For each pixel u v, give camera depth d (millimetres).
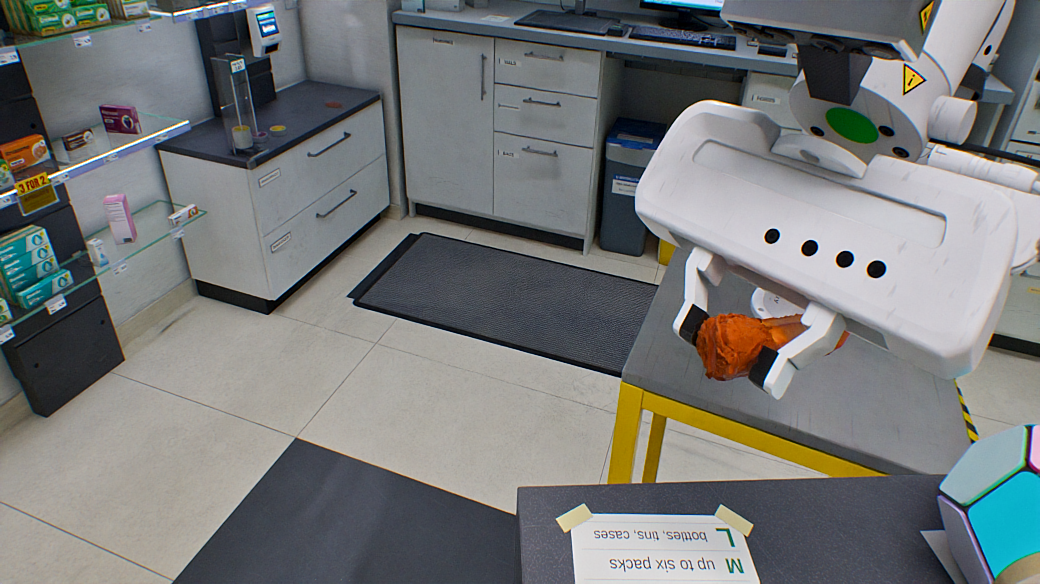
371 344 2355
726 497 528
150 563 1585
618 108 3122
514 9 2933
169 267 2424
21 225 1800
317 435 1966
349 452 1915
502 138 2835
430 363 2280
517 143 2820
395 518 1728
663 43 2457
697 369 740
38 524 1662
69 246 1943
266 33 2462
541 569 465
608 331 2483
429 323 2476
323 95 2802
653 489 531
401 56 2827
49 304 1760
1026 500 409
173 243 2421
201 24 2324
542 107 2703
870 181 297
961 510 440
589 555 476
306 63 2978
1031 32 2106
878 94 294
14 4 1612
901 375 750
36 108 1777
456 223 3204
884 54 250
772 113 2392
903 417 689
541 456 1938
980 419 2174
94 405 2029
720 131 358
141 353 2252
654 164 380
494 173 2930
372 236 3049
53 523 1667
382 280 2713
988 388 2315
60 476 1793
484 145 2883
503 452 1944
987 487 428
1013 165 273
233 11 2196
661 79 3069
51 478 1786
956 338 253
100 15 1765
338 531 1686
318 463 1874
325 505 1752
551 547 481
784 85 2334
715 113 357
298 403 2079
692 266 351
